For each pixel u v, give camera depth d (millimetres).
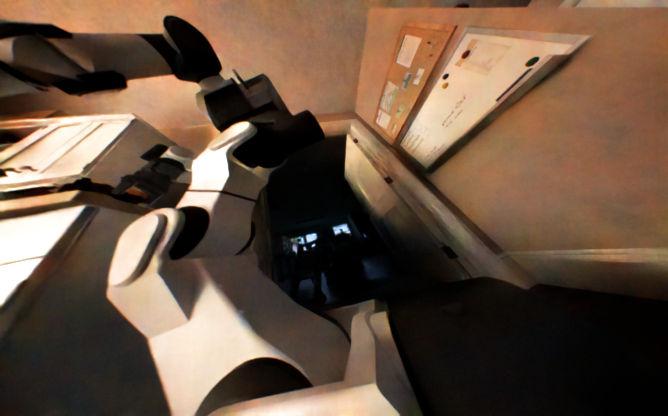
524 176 590
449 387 102
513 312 127
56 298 220
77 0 753
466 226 815
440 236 891
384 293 1066
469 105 672
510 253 718
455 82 693
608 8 355
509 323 121
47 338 204
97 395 224
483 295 148
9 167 669
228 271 239
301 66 1242
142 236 214
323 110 1662
